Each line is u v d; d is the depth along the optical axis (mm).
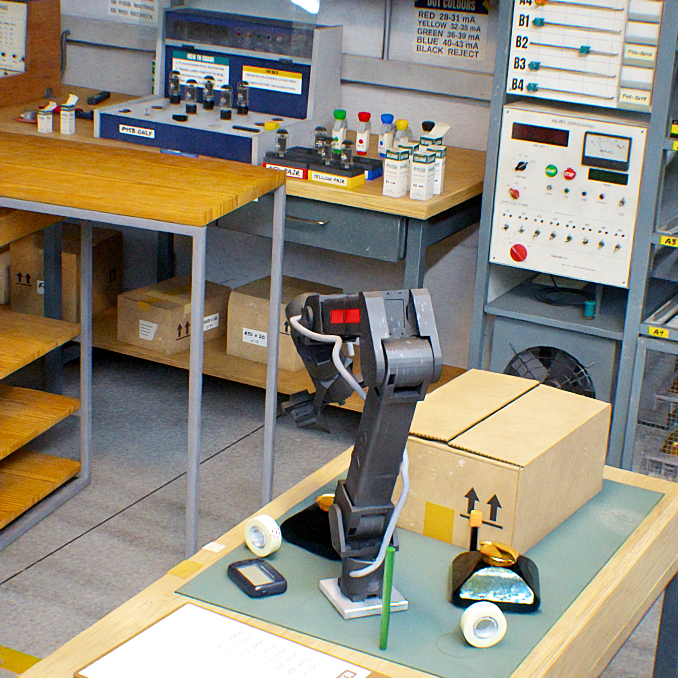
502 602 2060
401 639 1985
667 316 4029
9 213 3803
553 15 3869
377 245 4148
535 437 2257
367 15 4770
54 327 4227
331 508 2048
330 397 2216
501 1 3905
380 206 4078
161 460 4603
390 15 4713
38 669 1874
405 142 4157
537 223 4028
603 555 2244
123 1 5168
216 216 3551
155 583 2094
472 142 4723
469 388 2428
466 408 2339
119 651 1916
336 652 1951
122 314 4923
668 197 4483
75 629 3650
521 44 3928
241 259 5234
